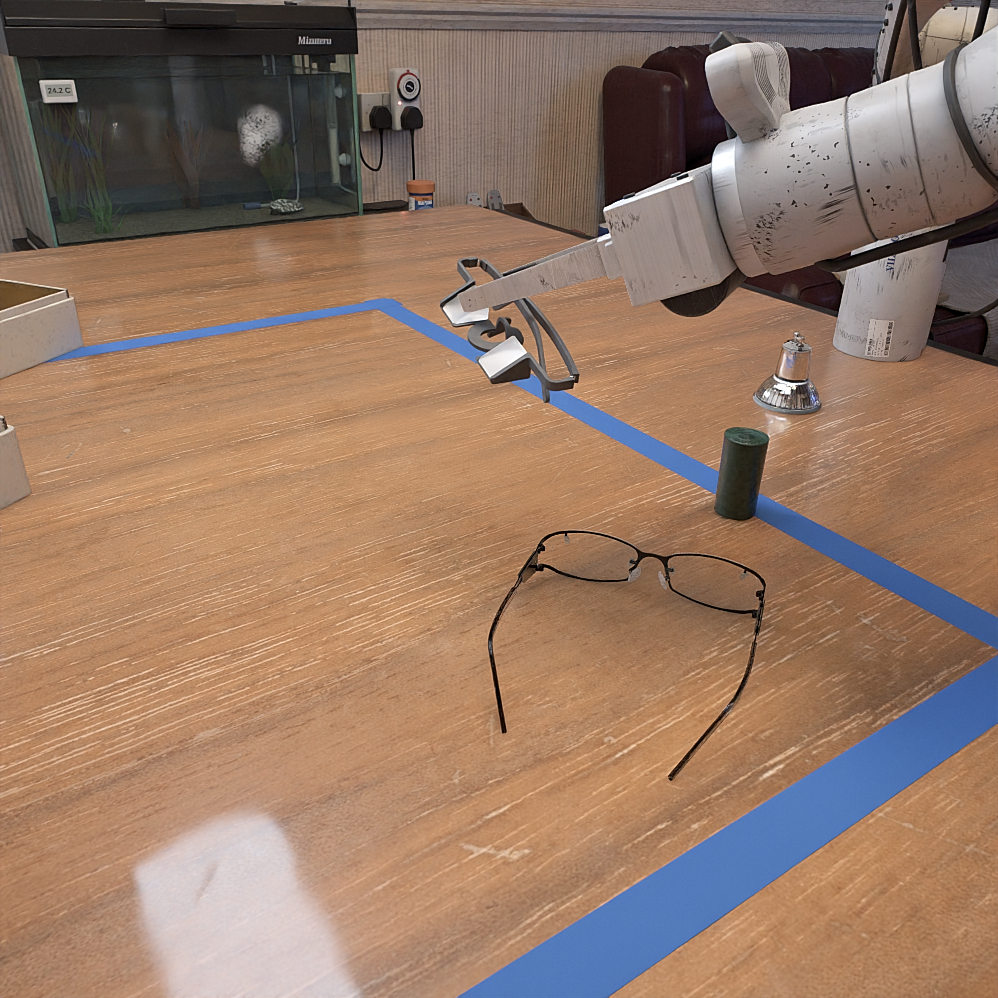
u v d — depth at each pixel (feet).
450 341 3.172
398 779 1.348
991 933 1.136
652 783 1.350
